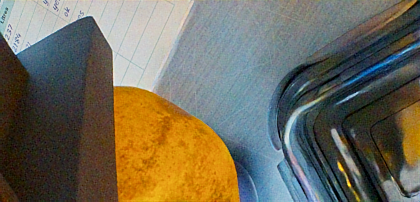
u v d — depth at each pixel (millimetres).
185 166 51
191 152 52
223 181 53
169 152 51
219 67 239
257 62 231
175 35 242
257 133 235
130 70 254
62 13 268
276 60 227
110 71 51
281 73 227
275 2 224
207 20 238
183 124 54
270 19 226
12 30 285
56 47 53
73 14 265
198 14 240
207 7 237
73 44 50
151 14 245
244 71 234
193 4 240
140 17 248
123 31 253
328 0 214
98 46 51
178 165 50
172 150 51
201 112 245
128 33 252
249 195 206
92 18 56
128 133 50
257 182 238
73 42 51
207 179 52
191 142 52
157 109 54
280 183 233
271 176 235
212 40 238
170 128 53
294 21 221
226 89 239
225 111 240
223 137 242
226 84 238
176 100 250
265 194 237
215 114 243
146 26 247
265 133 234
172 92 250
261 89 232
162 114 54
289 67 225
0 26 289
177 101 250
